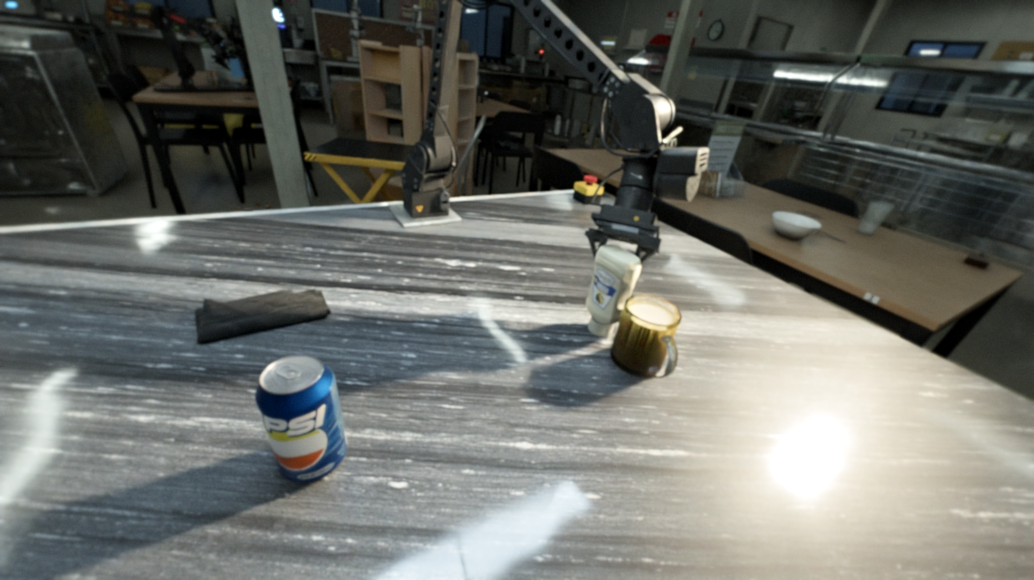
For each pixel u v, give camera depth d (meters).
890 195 2.684
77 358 0.476
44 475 0.356
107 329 0.524
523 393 0.508
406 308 0.643
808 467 0.457
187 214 2.625
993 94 5.543
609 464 0.431
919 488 0.450
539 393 0.511
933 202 2.508
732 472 0.440
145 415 0.419
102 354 0.486
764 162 3.420
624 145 0.576
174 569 0.306
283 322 0.564
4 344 0.483
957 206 2.420
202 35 2.339
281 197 2.261
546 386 0.524
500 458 0.422
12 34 2.223
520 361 0.561
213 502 0.352
